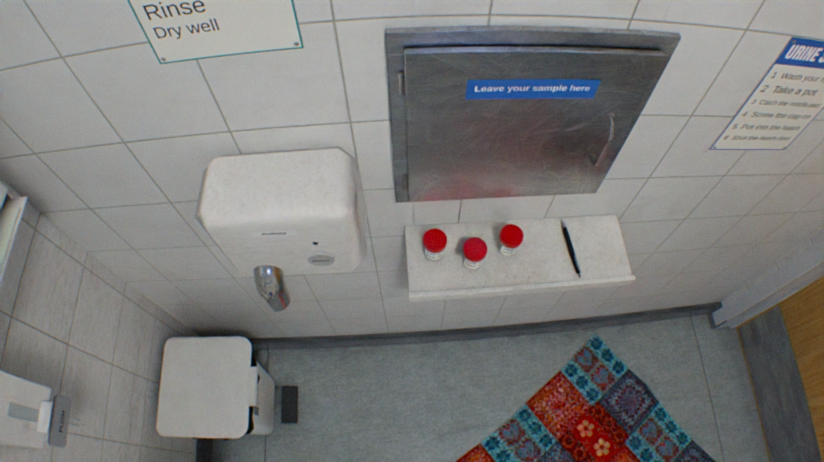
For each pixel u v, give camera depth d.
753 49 0.637
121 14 0.520
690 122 0.796
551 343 1.895
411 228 1.061
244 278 1.269
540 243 1.048
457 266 1.020
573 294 1.576
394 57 0.624
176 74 0.622
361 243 0.850
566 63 0.631
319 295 1.412
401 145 0.795
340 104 0.714
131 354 1.237
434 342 1.895
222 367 1.368
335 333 1.774
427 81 0.650
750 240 1.305
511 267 1.020
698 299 1.801
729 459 1.650
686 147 0.864
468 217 1.054
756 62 0.661
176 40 0.568
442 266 1.019
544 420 1.749
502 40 0.609
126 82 0.620
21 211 0.686
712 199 1.058
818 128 0.818
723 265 1.474
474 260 0.962
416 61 0.616
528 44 0.616
